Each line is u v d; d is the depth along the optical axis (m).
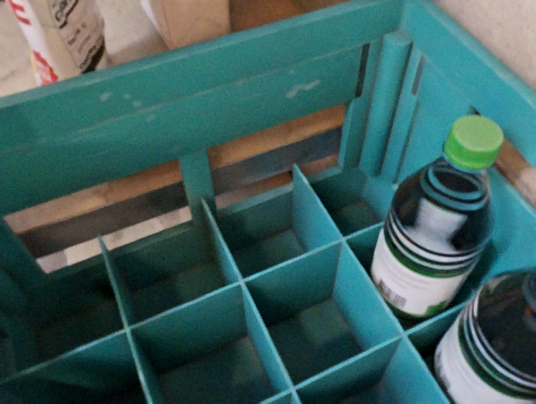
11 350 0.420
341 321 0.514
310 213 0.493
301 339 0.502
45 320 0.499
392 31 0.413
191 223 0.496
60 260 0.907
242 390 0.472
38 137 0.338
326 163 0.736
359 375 0.419
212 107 0.387
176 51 0.345
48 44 0.382
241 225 0.529
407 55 0.415
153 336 0.413
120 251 0.477
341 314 0.516
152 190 0.452
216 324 0.450
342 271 0.466
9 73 0.541
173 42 0.548
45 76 0.412
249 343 0.499
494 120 0.353
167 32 0.540
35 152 0.346
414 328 0.391
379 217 0.582
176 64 0.344
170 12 0.516
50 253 0.456
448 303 0.421
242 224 0.528
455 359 0.348
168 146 0.397
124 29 0.589
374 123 0.479
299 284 0.466
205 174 0.442
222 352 0.494
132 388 0.472
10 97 0.316
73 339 0.500
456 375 0.352
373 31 0.403
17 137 0.331
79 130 0.349
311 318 0.516
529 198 0.375
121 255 0.475
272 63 0.381
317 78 0.415
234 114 0.403
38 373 0.375
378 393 0.472
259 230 0.552
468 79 0.363
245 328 0.486
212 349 0.489
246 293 0.407
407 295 0.400
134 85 0.341
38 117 0.327
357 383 0.439
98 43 0.436
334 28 0.382
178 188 0.465
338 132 0.507
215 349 0.492
